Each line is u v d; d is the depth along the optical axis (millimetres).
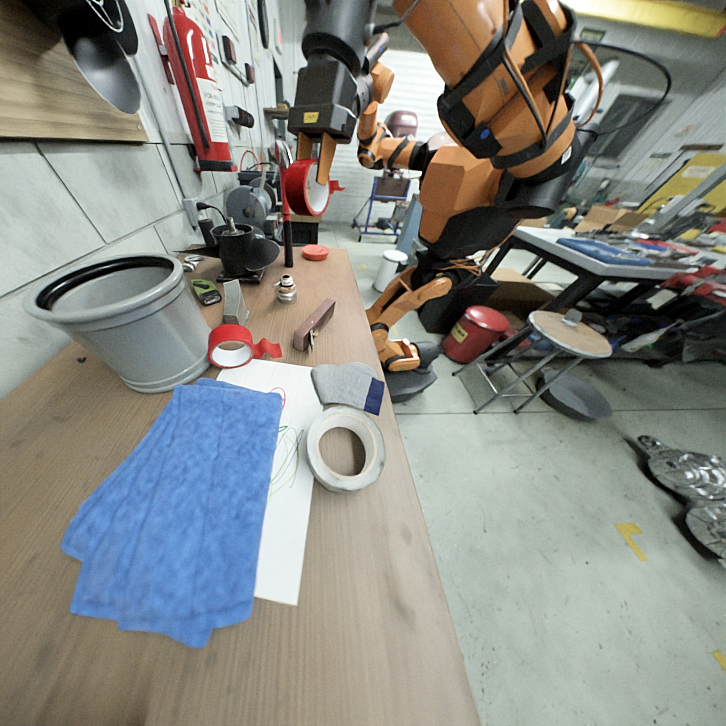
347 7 198
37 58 319
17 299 326
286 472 256
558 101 245
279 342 425
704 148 2856
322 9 200
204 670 151
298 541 210
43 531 201
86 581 170
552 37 208
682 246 1321
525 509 915
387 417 318
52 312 198
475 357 1495
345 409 274
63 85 357
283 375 366
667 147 3204
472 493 957
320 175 297
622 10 1982
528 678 593
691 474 878
